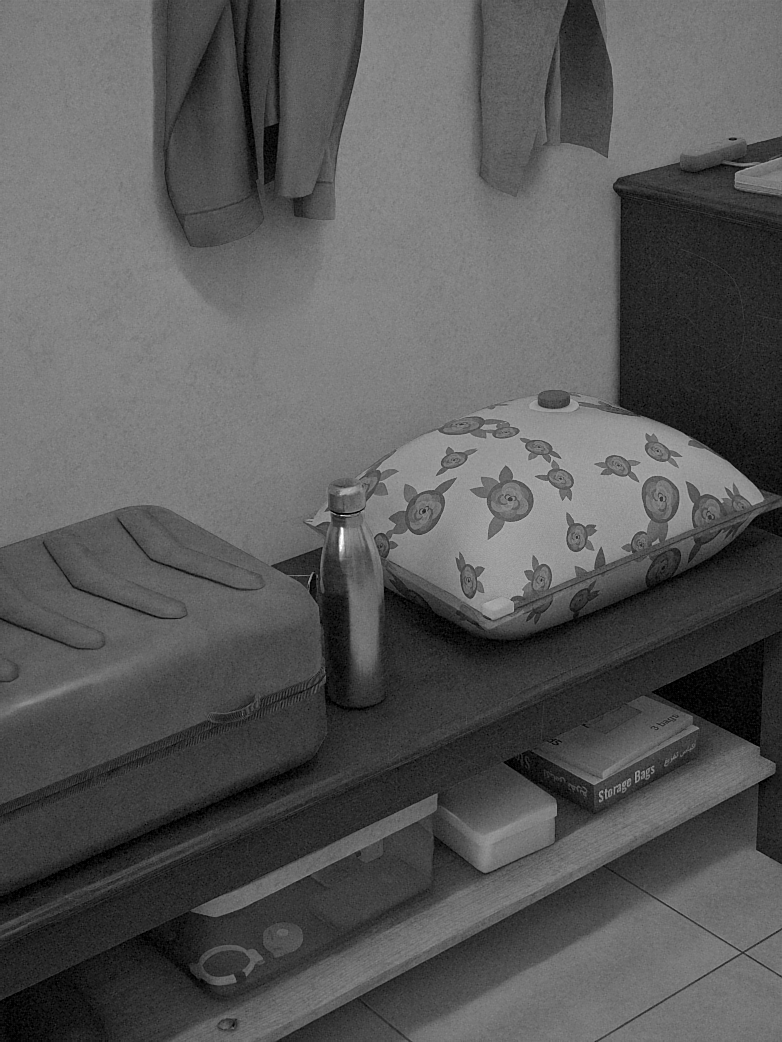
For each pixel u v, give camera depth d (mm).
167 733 1781
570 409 2323
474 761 2077
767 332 2449
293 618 1844
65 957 1793
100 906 1801
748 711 2696
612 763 2379
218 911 1998
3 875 1710
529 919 2432
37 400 2137
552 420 2284
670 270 2561
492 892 2230
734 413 2542
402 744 1976
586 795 2375
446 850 2317
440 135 2391
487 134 2388
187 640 1782
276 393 2351
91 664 1734
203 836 1836
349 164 2314
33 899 1748
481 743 2075
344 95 2248
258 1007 2054
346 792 1965
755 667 2656
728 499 2297
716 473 2290
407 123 2351
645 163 2640
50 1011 1978
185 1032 2021
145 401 2231
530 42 2337
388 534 2233
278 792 1899
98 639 1767
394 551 2224
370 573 1984
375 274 2393
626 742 2425
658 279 2585
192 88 2106
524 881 2248
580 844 2314
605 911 2440
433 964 2356
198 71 2099
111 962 2141
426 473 2232
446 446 2263
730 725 2736
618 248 2658
